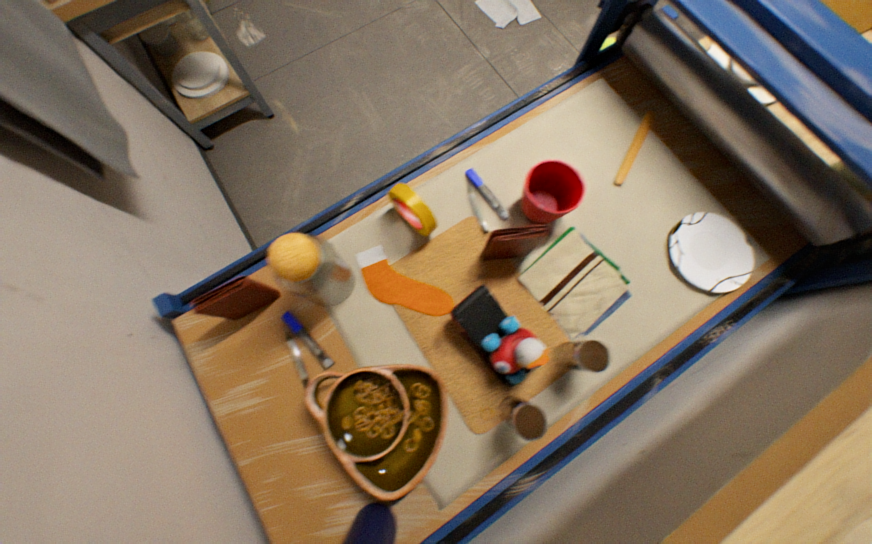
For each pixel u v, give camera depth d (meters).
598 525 0.459
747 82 0.838
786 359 0.529
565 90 0.782
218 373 0.619
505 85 1.808
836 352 0.478
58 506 0.362
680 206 0.706
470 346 0.628
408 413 0.551
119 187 0.816
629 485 0.491
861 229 0.588
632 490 0.479
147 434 0.507
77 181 0.689
